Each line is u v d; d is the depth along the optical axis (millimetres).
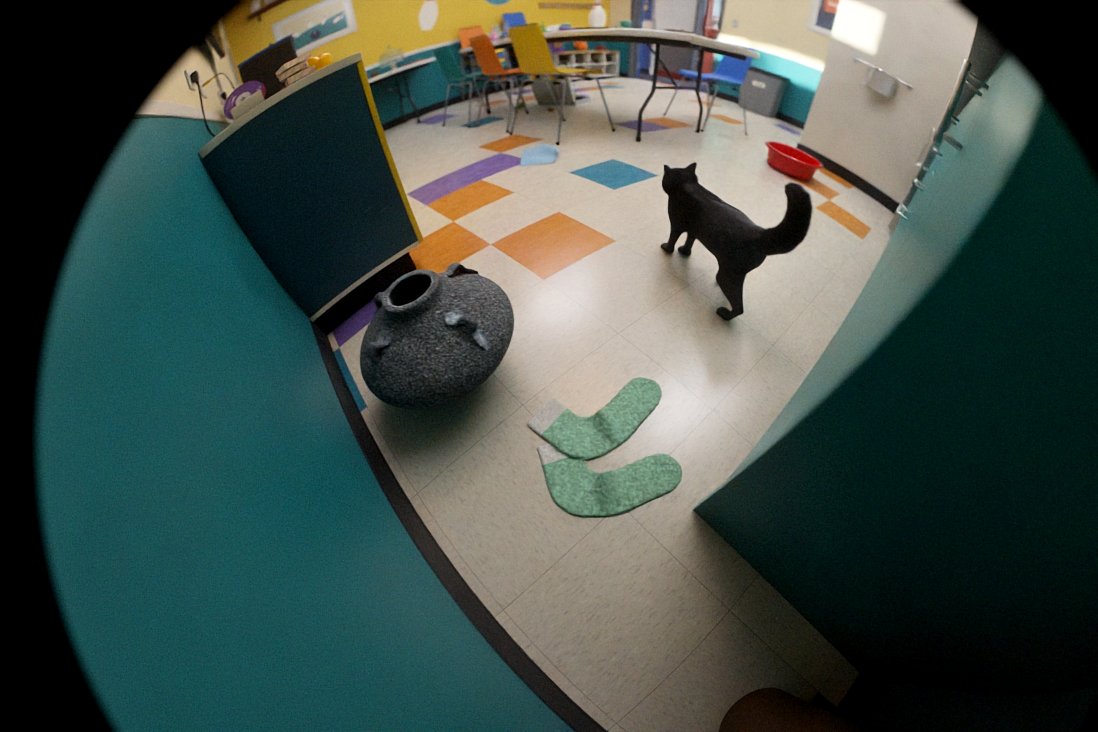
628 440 701
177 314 139
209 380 182
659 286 897
